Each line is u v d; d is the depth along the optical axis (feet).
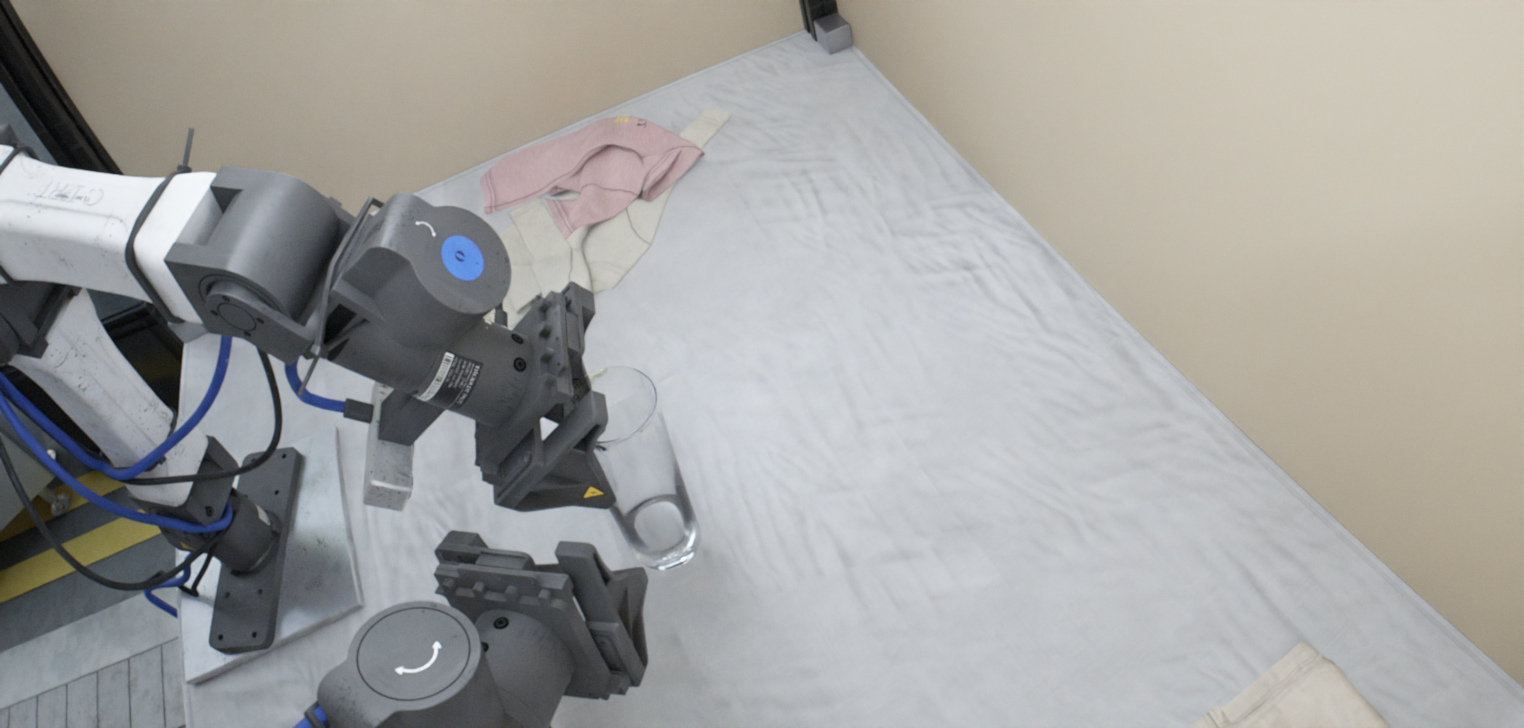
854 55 3.587
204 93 2.104
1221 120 1.808
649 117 3.242
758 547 1.935
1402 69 1.360
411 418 1.252
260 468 1.803
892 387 2.341
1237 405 2.210
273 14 2.188
